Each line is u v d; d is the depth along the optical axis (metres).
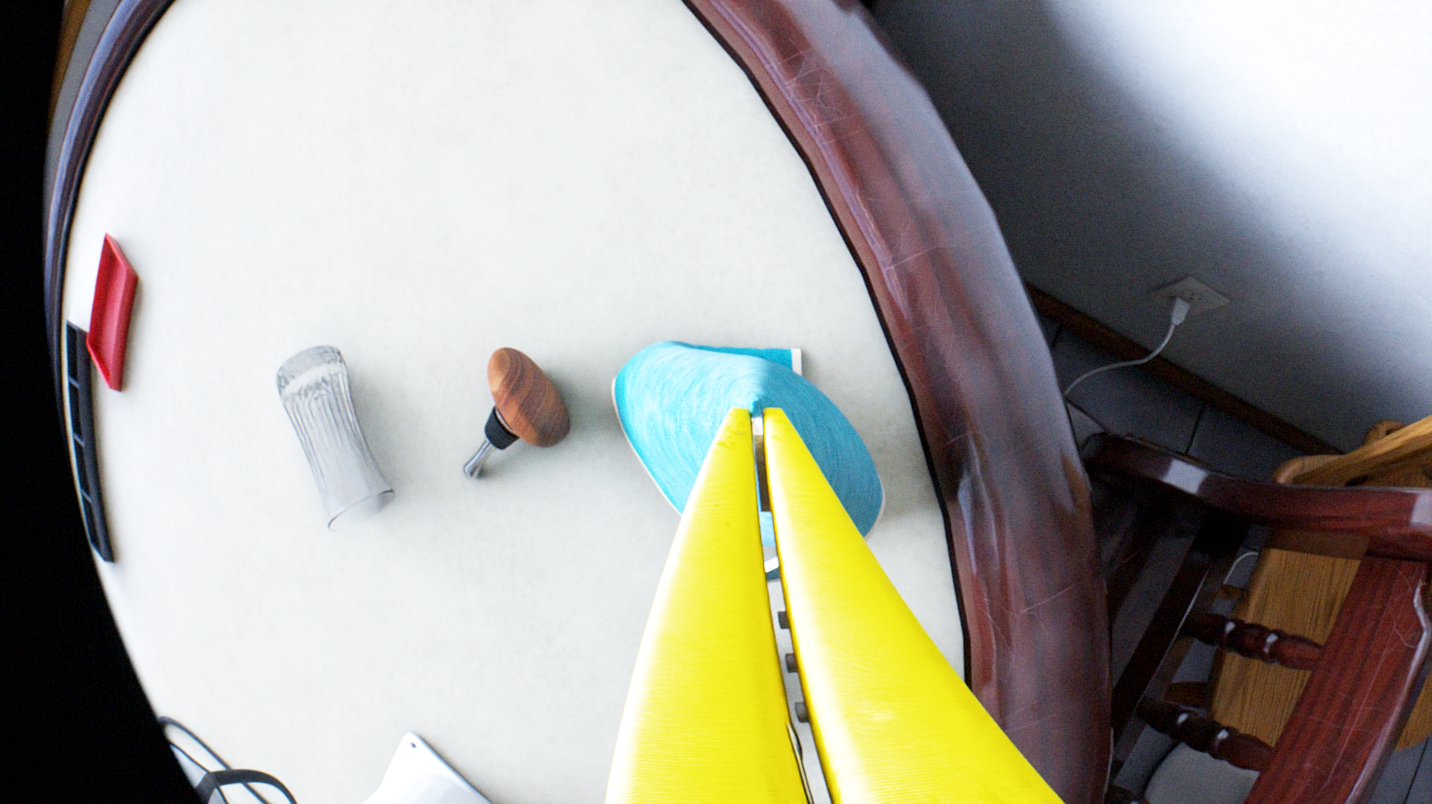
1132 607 0.723
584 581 0.288
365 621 0.184
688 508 0.081
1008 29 0.699
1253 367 1.203
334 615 0.168
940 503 0.417
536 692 0.244
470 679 0.219
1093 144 0.819
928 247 0.423
